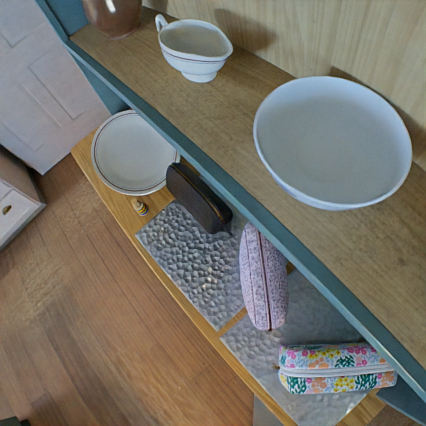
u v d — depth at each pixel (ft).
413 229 0.963
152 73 1.550
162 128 1.360
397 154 0.949
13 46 4.056
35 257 6.014
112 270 5.546
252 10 1.194
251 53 1.475
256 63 1.434
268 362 1.942
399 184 0.829
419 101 0.843
